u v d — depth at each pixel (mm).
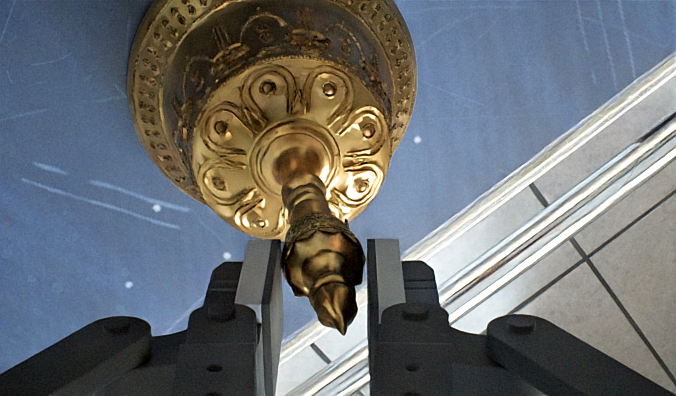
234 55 298
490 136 376
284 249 244
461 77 366
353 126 297
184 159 313
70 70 346
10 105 347
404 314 204
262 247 241
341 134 296
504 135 376
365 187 305
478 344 206
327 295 227
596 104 376
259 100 290
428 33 358
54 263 372
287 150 290
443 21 357
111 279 377
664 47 371
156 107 333
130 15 342
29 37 339
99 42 344
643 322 1350
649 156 437
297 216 262
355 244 245
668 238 1306
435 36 359
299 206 263
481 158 378
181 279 381
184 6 326
